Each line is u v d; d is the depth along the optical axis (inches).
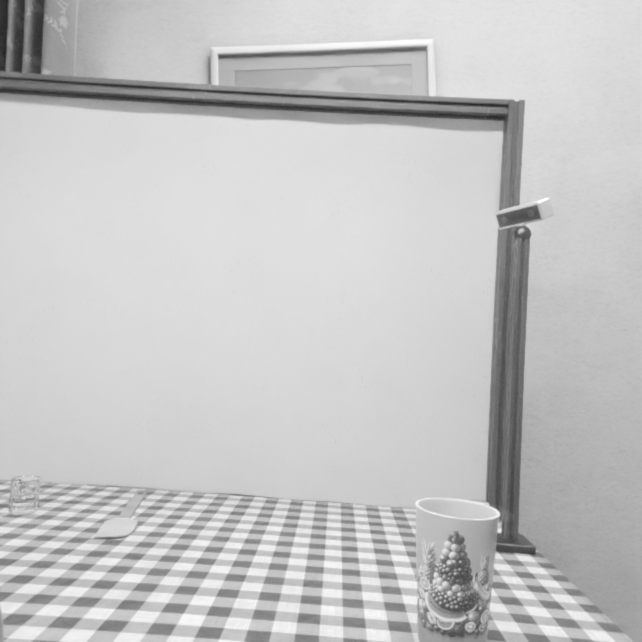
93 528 33.19
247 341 43.96
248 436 43.50
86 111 45.34
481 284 43.65
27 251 44.60
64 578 25.99
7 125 45.34
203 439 43.34
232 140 44.92
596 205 66.56
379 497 42.61
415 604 25.53
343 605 24.90
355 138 44.59
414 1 68.85
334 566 29.47
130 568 27.55
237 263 44.36
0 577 25.77
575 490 64.55
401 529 36.87
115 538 31.68
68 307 44.33
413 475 42.71
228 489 43.29
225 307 44.10
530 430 65.13
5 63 64.35
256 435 43.44
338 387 43.42
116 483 43.60
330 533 34.99
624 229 66.28
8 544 29.91
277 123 44.84
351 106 43.26
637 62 67.49
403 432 42.90
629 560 63.89
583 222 66.48
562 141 67.18
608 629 24.59
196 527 34.48
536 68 67.84
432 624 21.49
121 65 69.50
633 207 66.41
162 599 24.38
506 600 26.75
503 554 33.37
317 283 43.92
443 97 43.09
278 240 44.24
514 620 24.69
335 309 43.83
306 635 22.03
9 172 45.07
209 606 23.97
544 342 65.72
